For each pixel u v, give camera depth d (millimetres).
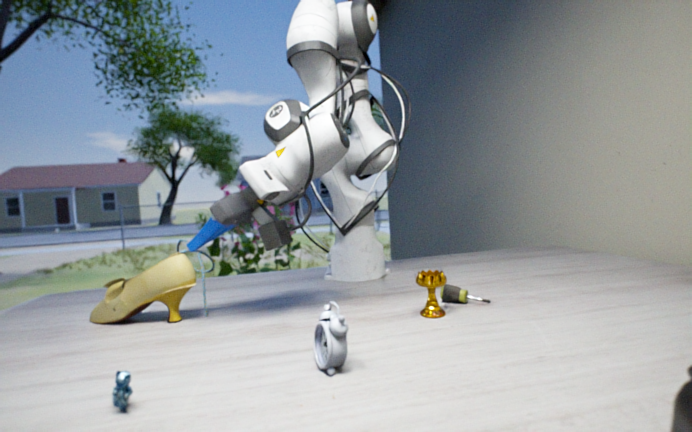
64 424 366
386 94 3583
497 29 1668
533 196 1498
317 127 595
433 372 426
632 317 559
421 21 2564
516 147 1588
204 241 653
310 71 765
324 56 747
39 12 7011
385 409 358
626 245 1091
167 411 378
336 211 940
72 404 404
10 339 634
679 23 904
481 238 1940
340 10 852
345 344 435
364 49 902
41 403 410
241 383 428
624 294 675
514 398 363
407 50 2892
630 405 340
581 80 1215
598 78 1149
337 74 935
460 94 2064
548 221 1419
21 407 404
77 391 433
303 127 612
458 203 2182
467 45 1949
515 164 1603
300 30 732
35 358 542
